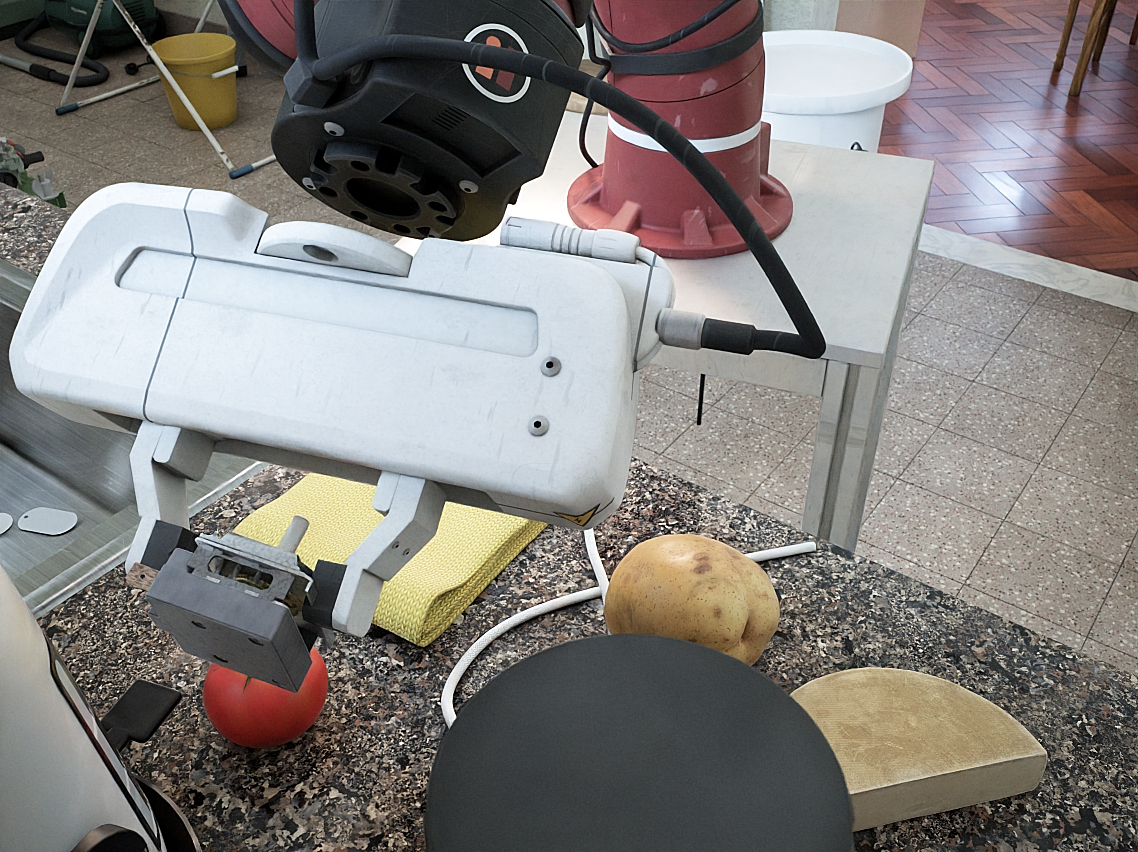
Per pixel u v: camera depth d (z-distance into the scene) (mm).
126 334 349
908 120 3529
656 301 332
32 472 987
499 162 341
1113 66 3926
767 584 555
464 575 618
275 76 3888
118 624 608
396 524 318
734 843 164
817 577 635
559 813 168
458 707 561
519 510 326
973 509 2019
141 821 428
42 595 621
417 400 321
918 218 1023
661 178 960
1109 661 1729
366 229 2935
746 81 928
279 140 360
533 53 326
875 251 971
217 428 333
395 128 333
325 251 342
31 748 353
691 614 530
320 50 346
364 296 339
